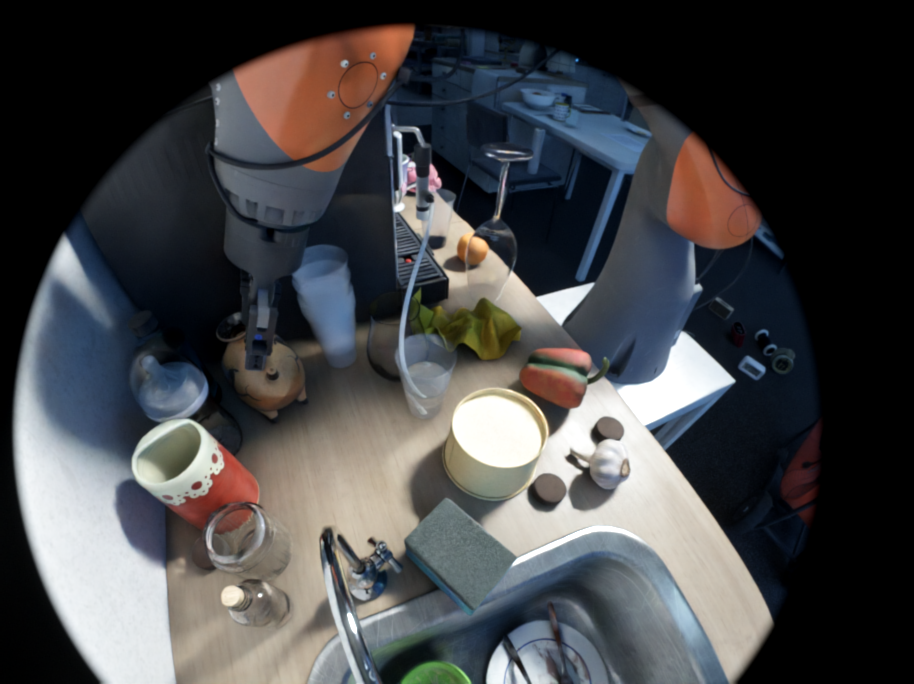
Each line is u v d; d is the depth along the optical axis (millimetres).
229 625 330
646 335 614
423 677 417
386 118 343
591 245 1912
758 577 1153
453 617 338
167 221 344
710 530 376
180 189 325
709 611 328
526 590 383
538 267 2213
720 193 365
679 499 398
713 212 389
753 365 1661
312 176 247
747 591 335
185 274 398
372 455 436
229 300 449
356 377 506
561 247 2356
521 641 437
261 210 256
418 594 348
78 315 317
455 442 369
